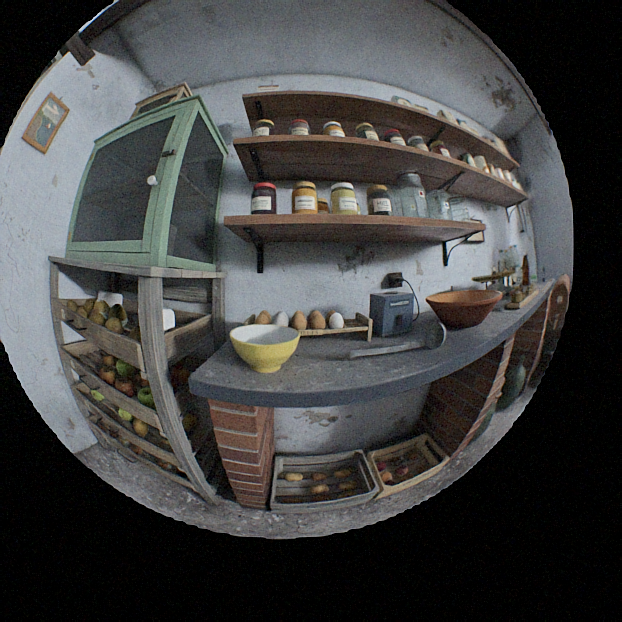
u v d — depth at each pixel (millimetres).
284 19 505
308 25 540
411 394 582
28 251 236
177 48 600
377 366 290
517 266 526
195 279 747
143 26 310
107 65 366
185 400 385
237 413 281
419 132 649
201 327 581
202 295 709
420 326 474
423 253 698
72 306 376
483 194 627
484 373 272
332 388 240
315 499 212
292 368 325
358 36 558
